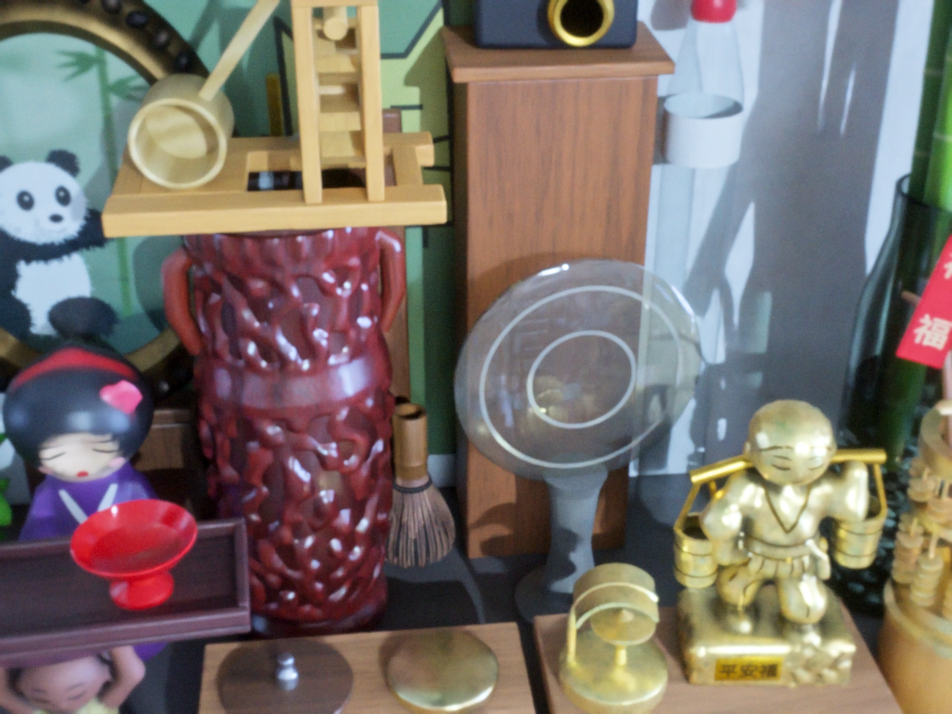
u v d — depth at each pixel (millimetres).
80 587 689
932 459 683
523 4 734
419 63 806
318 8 783
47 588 689
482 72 724
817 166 872
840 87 846
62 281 823
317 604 792
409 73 809
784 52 830
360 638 765
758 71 835
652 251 890
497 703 721
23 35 746
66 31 743
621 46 747
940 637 719
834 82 844
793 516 687
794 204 884
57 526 762
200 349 735
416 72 809
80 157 785
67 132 776
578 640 744
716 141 776
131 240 814
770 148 862
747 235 892
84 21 737
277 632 801
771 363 944
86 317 836
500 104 737
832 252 905
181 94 661
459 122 784
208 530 721
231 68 652
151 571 648
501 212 770
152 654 808
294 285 680
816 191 881
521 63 730
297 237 662
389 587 868
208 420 738
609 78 737
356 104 662
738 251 897
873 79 846
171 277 709
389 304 750
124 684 708
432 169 841
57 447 719
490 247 780
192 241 681
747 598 726
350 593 801
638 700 708
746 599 726
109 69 761
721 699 724
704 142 776
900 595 732
